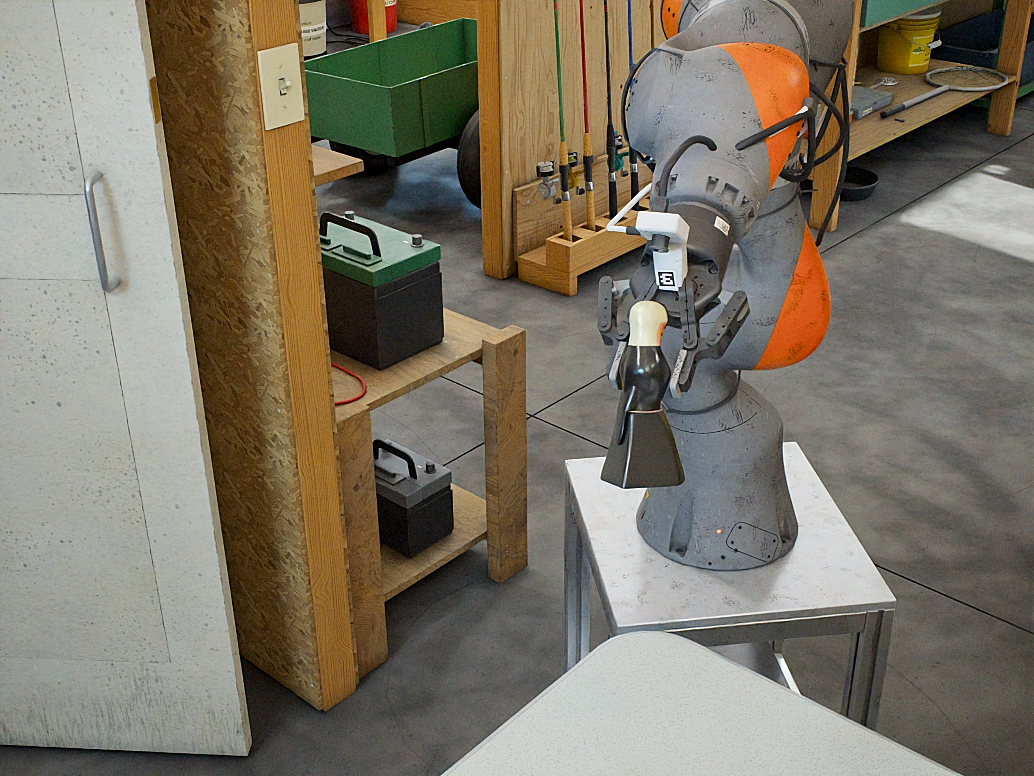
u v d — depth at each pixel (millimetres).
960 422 3310
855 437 3250
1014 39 5242
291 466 2135
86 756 2303
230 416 2214
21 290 1870
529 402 3433
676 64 1181
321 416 2142
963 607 2644
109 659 2195
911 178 4964
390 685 2458
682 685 1359
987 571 2751
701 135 1125
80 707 2255
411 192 4896
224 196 1979
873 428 3289
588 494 2020
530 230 4128
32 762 2291
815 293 1693
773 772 1248
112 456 1996
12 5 1672
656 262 1111
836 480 3075
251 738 2303
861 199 4753
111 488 2025
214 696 2219
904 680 2452
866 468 3121
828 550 1880
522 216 4075
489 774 1250
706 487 1815
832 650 2531
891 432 3270
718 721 1311
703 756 1268
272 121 1869
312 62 4656
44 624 2169
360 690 2446
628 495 2016
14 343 1913
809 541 1901
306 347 2067
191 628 2150
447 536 2683
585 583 2188
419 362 2444
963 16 6089
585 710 1327
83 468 2011
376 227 2505
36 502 2049
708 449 1792
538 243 4179
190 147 1995
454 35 5143
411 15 7379
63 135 1752
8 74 1717
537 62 3932
